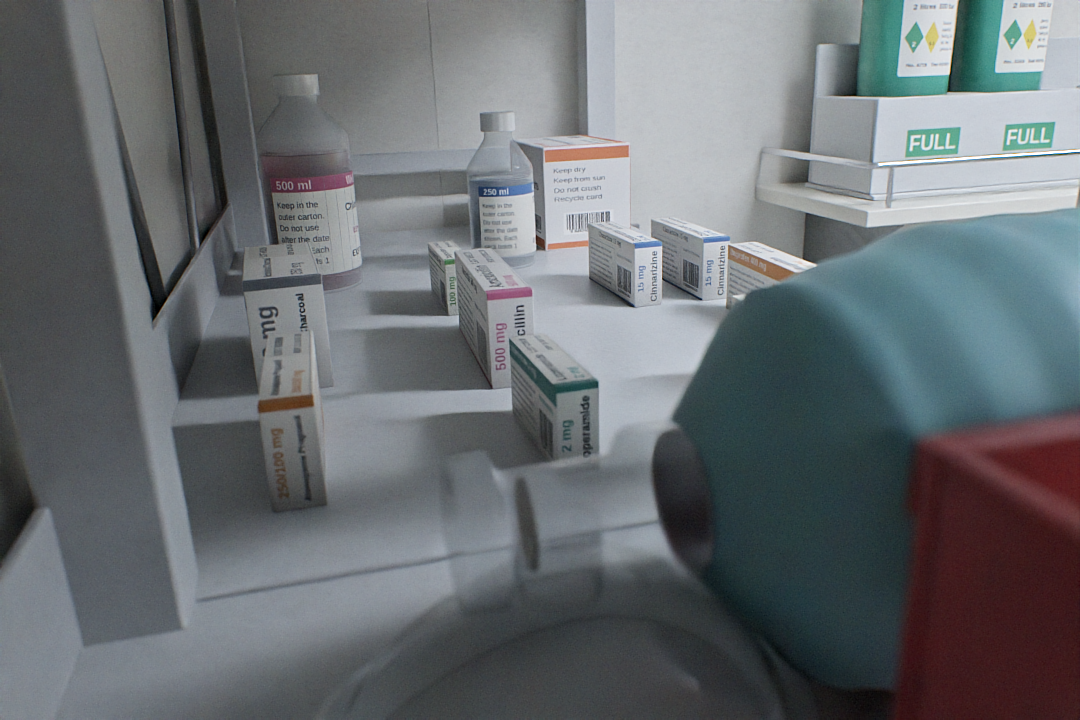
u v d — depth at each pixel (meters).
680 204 1.088
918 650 0.118
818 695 0.237
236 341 0.584
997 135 0.972
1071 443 0.113
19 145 0.223
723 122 1.070
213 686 0.249
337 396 0.475
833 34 1.073
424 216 1.008
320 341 0.480
